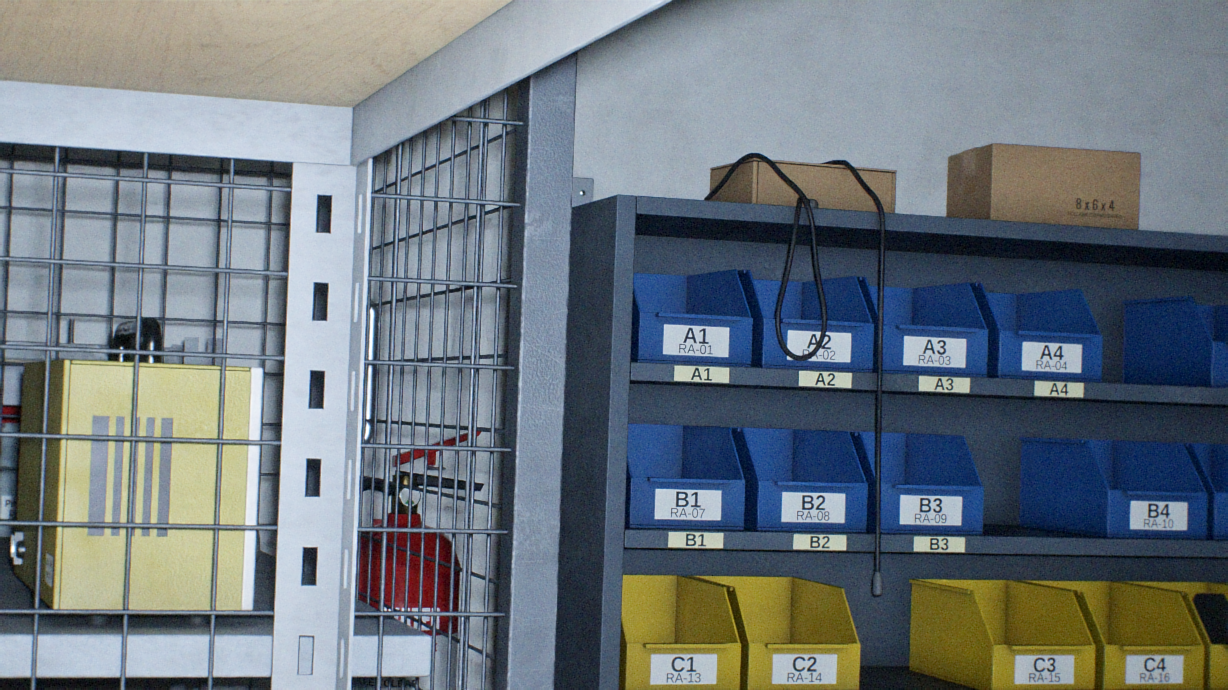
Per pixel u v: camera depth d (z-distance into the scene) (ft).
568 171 4.274
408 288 9.116
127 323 4.684
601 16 2.494
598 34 2.504
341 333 3.990
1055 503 9.497
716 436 8.937
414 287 9.124
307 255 3.974
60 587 4.176
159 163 8.811
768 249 9.606
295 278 3.966
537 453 4.242
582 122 9.366
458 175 9.193
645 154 9.451
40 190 8.666
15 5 3.051
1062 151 9.233
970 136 9.935
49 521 3.999
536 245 4.251
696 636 9.058
